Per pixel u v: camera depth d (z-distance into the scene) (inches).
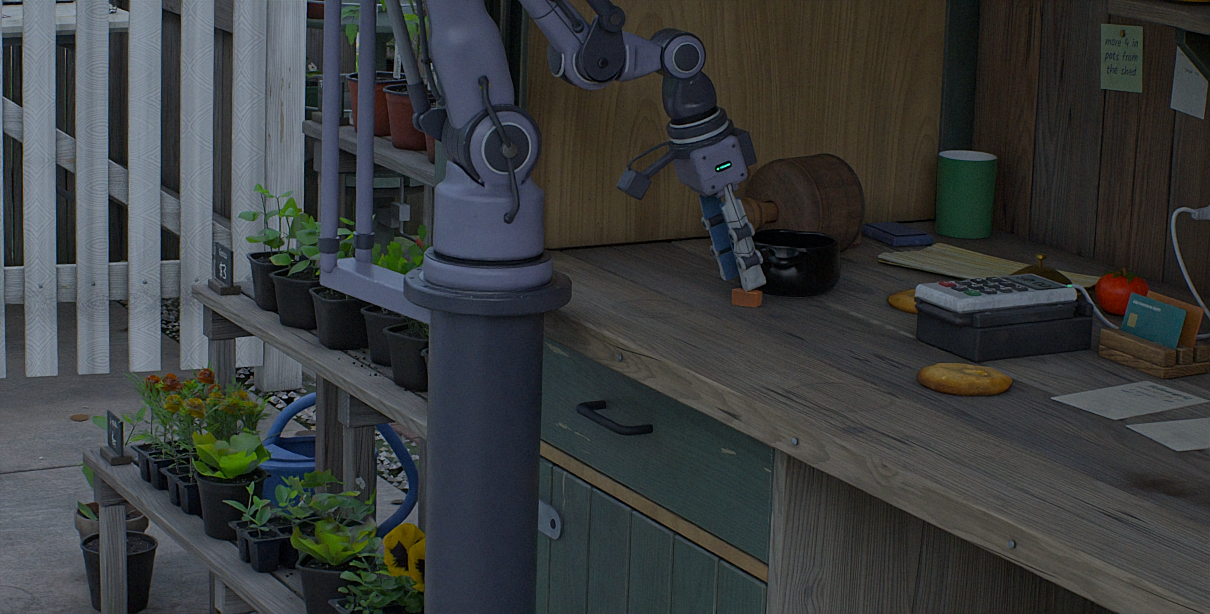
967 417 95.88
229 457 148.91
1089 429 94.80
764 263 112.81
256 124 218.10
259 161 218.88
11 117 212.15
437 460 107.70
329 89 110.95
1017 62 127.27
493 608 108.30
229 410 153.94
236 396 155.66
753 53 124.05
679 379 101.57
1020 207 128.03
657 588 110.38
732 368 101.51
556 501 117.68
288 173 221.94
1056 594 109.07
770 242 116.07
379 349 148.63
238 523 146.30
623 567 112.80
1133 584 78.87
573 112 120.17
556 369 116.69
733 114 124.23
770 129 125.39
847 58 126.62
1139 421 95.96
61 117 260.44
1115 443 93.11
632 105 121.55
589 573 115.52
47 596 173.90
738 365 101.99
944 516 87.17
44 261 214.94
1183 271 110.58
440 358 106.71
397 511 183.55
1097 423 95.61
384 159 157.13
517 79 117.40
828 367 102.15
